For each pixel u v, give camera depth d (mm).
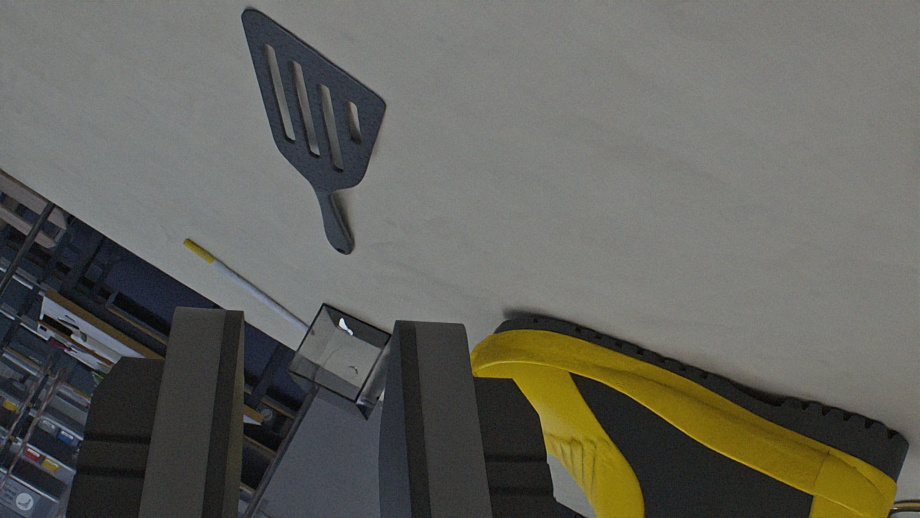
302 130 577
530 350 704
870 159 371
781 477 597
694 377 665
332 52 500
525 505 90
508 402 100
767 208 442
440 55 454
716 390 656
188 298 6737
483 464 88
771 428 629
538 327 711
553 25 392
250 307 1206
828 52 328
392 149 576
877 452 597
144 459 87
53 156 993
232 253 997
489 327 809
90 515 81
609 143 457
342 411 6598
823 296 492
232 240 948
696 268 533
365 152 572
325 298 983
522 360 702
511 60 431
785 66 347
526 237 603
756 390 657
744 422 632
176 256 1143
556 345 696
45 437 8309
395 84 501
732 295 542
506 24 407
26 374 8166
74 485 83
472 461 88
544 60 419
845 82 338
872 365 537
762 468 605
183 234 1025
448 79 472
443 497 84
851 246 436
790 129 380
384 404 111
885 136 354
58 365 7798
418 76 482
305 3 466
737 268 510
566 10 379
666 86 394
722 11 336
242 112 630
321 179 620
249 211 829
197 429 85
